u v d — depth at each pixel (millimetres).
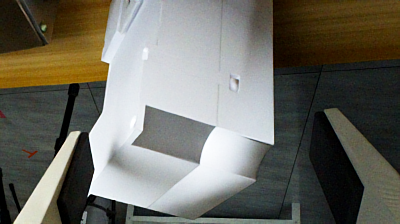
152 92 125
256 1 148
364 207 84
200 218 2356
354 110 1563
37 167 2318
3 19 183
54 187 100
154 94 125
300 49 211
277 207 2317
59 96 1745
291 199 2217
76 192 108
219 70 134
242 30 142
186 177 139
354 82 1443
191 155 131
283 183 2088
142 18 157
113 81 177
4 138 2101
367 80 1427
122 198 160
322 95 1519
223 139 131
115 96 150
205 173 135
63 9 211
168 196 153
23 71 256
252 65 138
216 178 137
